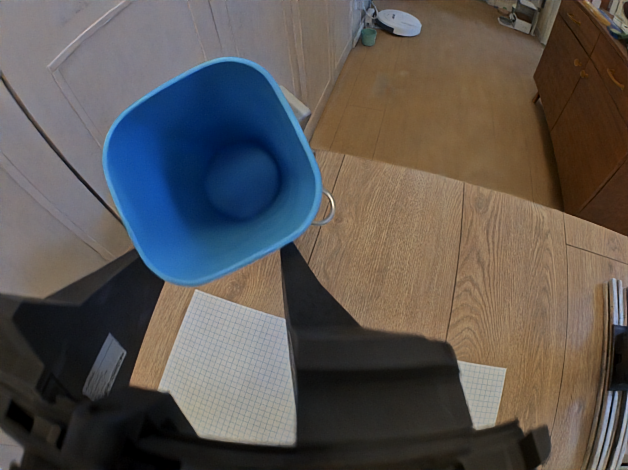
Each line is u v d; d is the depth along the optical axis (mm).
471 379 239
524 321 258
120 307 92
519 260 287
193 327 276
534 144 1397
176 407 60
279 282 294
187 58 499
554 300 263
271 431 231
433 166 1348
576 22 845
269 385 250
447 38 1891
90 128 345
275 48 831
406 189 333
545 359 237
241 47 660
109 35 316
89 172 368
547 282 273
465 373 242
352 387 50
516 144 1398
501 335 255
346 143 1431
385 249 303
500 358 245
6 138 220
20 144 243
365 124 1483
